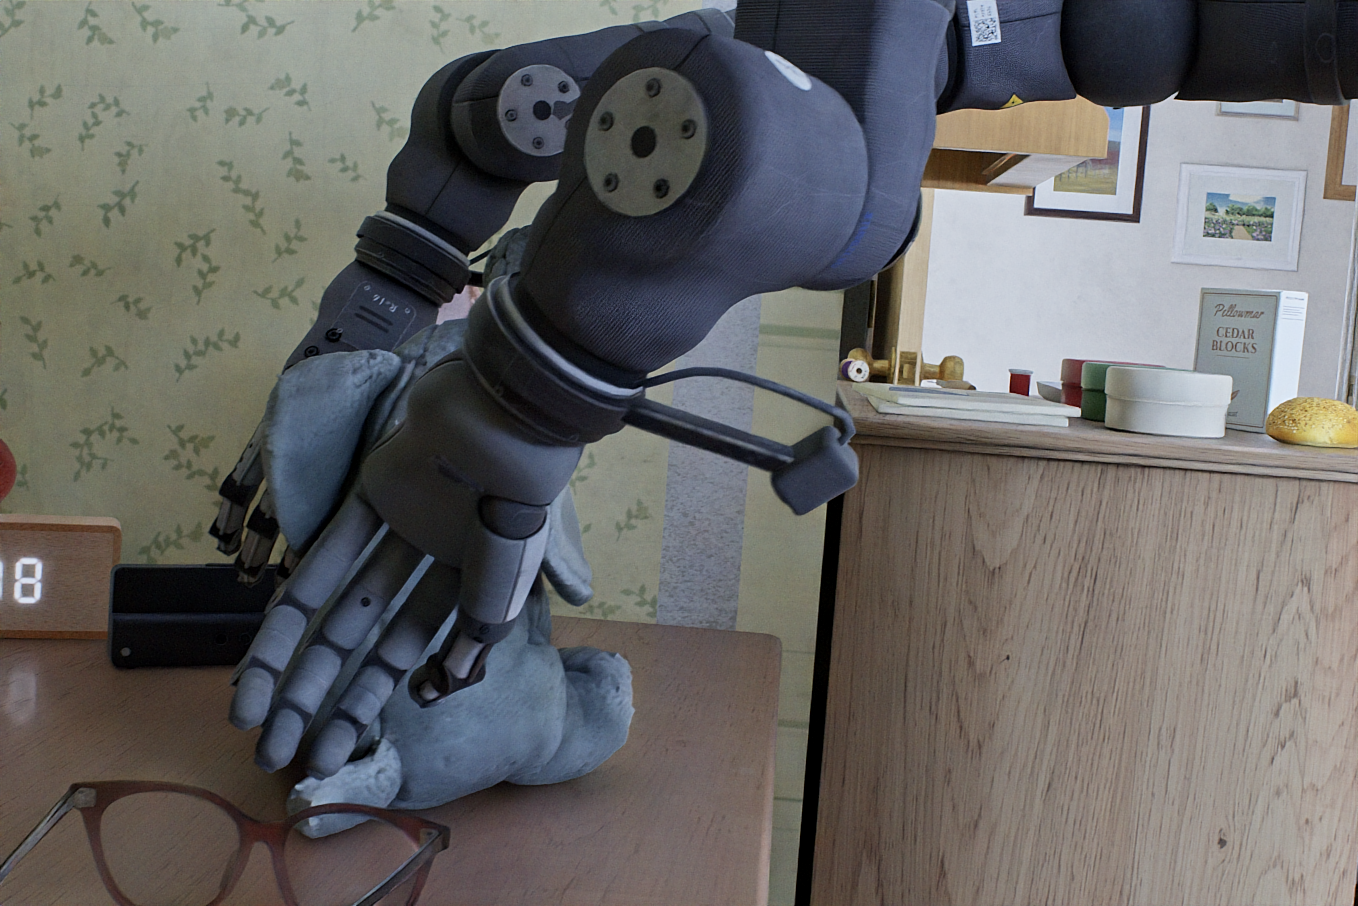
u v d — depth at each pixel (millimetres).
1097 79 1018
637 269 563
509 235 968
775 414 1353
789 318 1347
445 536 669
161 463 1393
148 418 1391
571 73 929
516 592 659
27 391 1397
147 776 838
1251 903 1363
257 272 1376
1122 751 1362
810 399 601
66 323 1391
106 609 1131
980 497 1356
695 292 573
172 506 1395
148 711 959
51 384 1395
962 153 1882
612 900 713
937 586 1363
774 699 1105
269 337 1379
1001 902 1378
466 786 810
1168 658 1354
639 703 1063
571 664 886
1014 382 1814
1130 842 1367
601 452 1366
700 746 971
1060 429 1366
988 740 1369
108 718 939
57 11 1373
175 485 1393
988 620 1362
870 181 603
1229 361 1564
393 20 1353
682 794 874
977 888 1378
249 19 1362
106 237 1383
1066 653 1360
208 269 1379
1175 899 1367
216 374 1384
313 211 1369
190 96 1370
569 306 578
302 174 1368
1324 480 1335
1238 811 1358
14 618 1116
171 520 1396
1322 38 945
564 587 821
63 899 670
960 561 1361
